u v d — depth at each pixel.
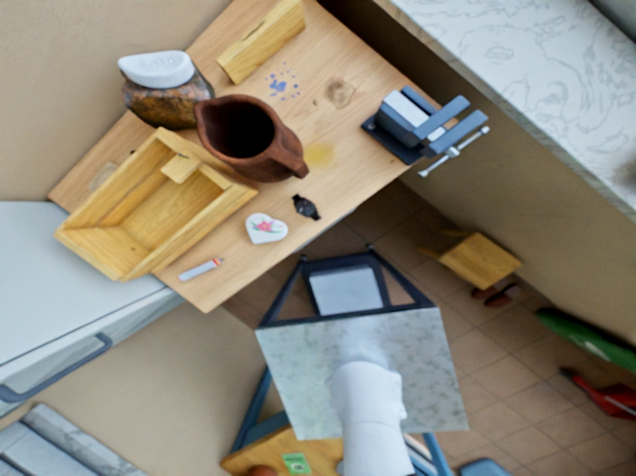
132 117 0.444
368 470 0.318
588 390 1.284
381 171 0.421
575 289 0.892
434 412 0.532
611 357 1.037
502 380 1.436
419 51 0.441
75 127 0.417
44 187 0.484
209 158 0.385
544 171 0.487
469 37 0.310
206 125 0.268
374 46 0.509
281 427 0.727
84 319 0.361
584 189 0.457
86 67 0.350
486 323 1.376
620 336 0.994
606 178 0.327
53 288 0.369
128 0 0.314
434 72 0.460
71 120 0.402
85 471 0.598
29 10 0.268
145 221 0.468
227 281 0.492
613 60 0.301
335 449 0.698
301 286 1.439
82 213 0.375
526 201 0.620
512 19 0.302
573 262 0.728
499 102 0.332
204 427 0.830
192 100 0.346
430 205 1.206
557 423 1.457
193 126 0.385
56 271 0.395
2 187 0.427
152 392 0.815
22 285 0.345
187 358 1.007
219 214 0.406
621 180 0.326
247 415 0.944
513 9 0.300
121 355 0.848
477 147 0.566
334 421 0.563
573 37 0.300
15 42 0.282
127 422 0.707
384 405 0.426
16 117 0.348
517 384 1.432
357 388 0.460
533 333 1.361
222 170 0.370
